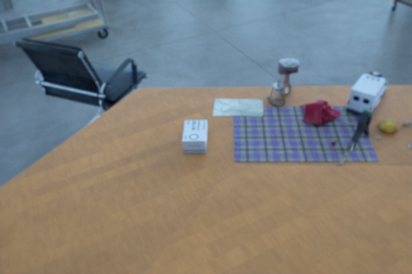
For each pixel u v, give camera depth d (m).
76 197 1.326
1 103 3.424
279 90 1.664
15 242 1.189
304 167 1.082
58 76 2.466
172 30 4.531
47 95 2.577
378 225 0.919
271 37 4.290
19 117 3.245
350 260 0.849
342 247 0.875
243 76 3.647
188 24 4.653
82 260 1.130
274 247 0.881
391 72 3.611
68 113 3.266
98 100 2.427
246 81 3.574
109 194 1.332
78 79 2.410
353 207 0.964
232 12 4.903
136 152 1.500
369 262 0.843
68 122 3.165
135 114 1.700
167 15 4.899
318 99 1.743
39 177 1.410
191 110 1.710
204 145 1.460
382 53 3.909
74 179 1.395
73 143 1.557
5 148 2.930
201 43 4.233
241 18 4.741
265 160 1.437
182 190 1.335
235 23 4.628
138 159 1.468
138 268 1.104
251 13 4.855
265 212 0.962
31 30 3.988
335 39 4.196
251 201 0.991
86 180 1.389
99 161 1.467
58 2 5.413
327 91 1.792
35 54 2.339
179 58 3.975
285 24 4.554
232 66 3.805
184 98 1.787
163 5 5.180
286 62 1.661
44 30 4.053
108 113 1.714
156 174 1.401
